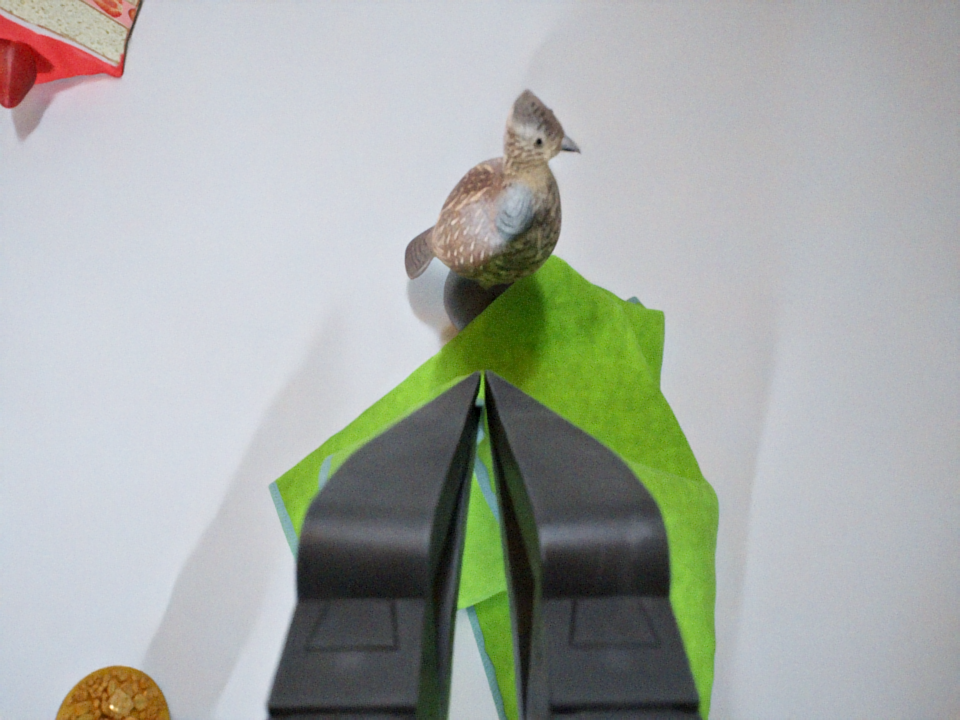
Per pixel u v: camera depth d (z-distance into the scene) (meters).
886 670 0.191
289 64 0.322
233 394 0.256
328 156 0.296
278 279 0.274
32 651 0.228
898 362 0.224
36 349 0.277
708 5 0.298
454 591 0.104
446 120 0.294
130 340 0.272
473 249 0.181
